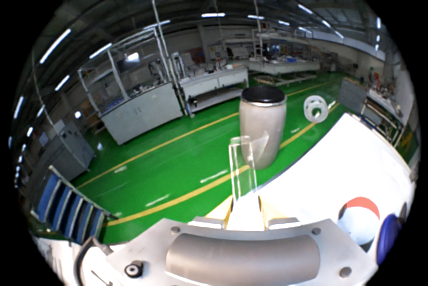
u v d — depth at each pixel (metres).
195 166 1.760
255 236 0.055
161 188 1.553
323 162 0.388
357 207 0.154
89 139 3.989
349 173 0.300
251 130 1.109
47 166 1.104
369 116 1.027
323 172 0.357
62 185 0.657
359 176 0.265
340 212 0.214
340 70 6.483
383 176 0.173
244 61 4.371
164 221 0.074
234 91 3.260
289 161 1.489
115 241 0.925
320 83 3.751
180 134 2.468
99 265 0.162
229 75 2.639
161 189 1.540
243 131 1.229
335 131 0.490
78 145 1.895
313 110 2.287
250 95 1.021
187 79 2.488
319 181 0.338
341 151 0.389
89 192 1.597
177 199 1.395
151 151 2.230
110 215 1.084
